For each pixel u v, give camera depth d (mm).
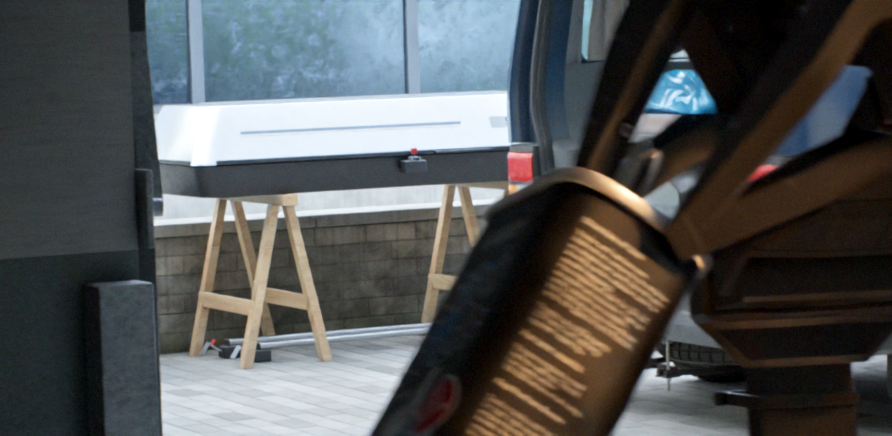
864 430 8284
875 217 941
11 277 3511
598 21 9163
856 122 915
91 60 3543
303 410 9119
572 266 641
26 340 3528
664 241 651
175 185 10401
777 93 641
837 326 1045
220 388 9784
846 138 660
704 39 718
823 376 1047
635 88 698
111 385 3521
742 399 1051
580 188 649
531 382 633
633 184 699
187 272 10957
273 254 11138
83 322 3565
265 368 10336
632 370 644
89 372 3560
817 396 1044
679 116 726
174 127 10435
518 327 635
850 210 938
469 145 10647
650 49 700
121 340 3523
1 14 3479
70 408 3565
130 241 3588
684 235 647
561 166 9013
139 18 3613
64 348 3554
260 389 9708
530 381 633
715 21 713
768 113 639
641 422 8609
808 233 946
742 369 8476
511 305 638
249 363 10338
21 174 3508
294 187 10325
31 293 3526
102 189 3564
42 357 3540
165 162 10374
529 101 9148
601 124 695
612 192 647
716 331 1036
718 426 8458
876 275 988
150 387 3548
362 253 11338
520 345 634
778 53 651
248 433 8629
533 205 664
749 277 979
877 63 659
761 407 1040
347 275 11312
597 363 639
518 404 630
